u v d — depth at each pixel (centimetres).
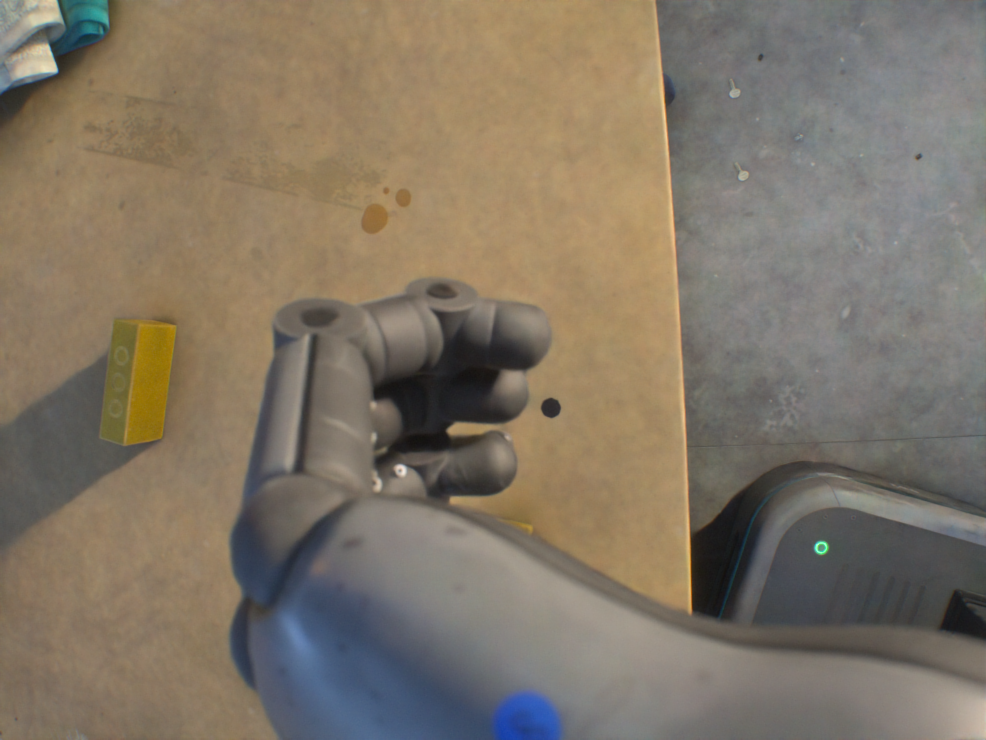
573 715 5.7
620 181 26.5
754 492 104.3
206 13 31.2
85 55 33.3
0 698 37.2
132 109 32.6
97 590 34.4
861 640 5.6
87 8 31.0
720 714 5.4
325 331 11.2
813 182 107.9
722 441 113.4
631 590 7.0
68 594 35.0
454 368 13.5
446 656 6.1
